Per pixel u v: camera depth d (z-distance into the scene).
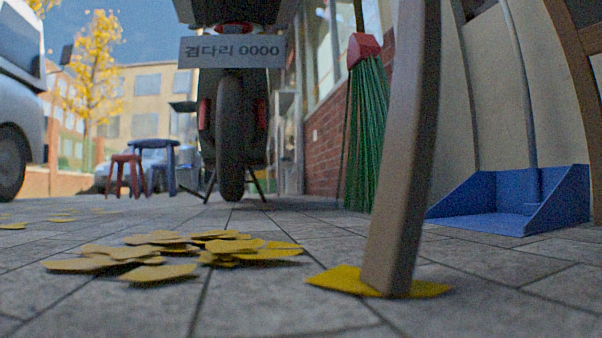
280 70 5.145
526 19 0.533
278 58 0.931
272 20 1.188
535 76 0.550
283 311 0.175
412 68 0.200
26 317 0.117
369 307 0.176
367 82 0.848
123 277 0.204
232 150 0.944
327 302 0.189
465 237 0.381
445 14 0.830
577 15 0.265
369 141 0.825
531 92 0.572
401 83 0.212
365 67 0.807
